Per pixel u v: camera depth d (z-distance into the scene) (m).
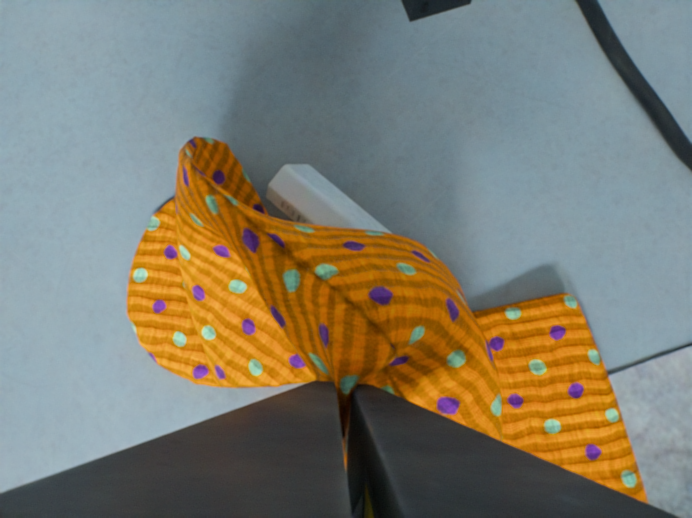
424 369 0.123
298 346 0.124
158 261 0.191
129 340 0.190
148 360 0.189
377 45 0.211
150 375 0.188
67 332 0.191
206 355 0.175
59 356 0.190
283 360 0.161
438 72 0.208
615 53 0.202
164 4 0.216
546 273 0.192
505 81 0.207
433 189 0.199
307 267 0.115
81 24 0.215
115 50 0.212
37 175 0.203
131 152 0.204
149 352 0.187
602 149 0.201
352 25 0.212
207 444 0.051
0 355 0.190
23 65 0.212
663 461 0.178
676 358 0.184
